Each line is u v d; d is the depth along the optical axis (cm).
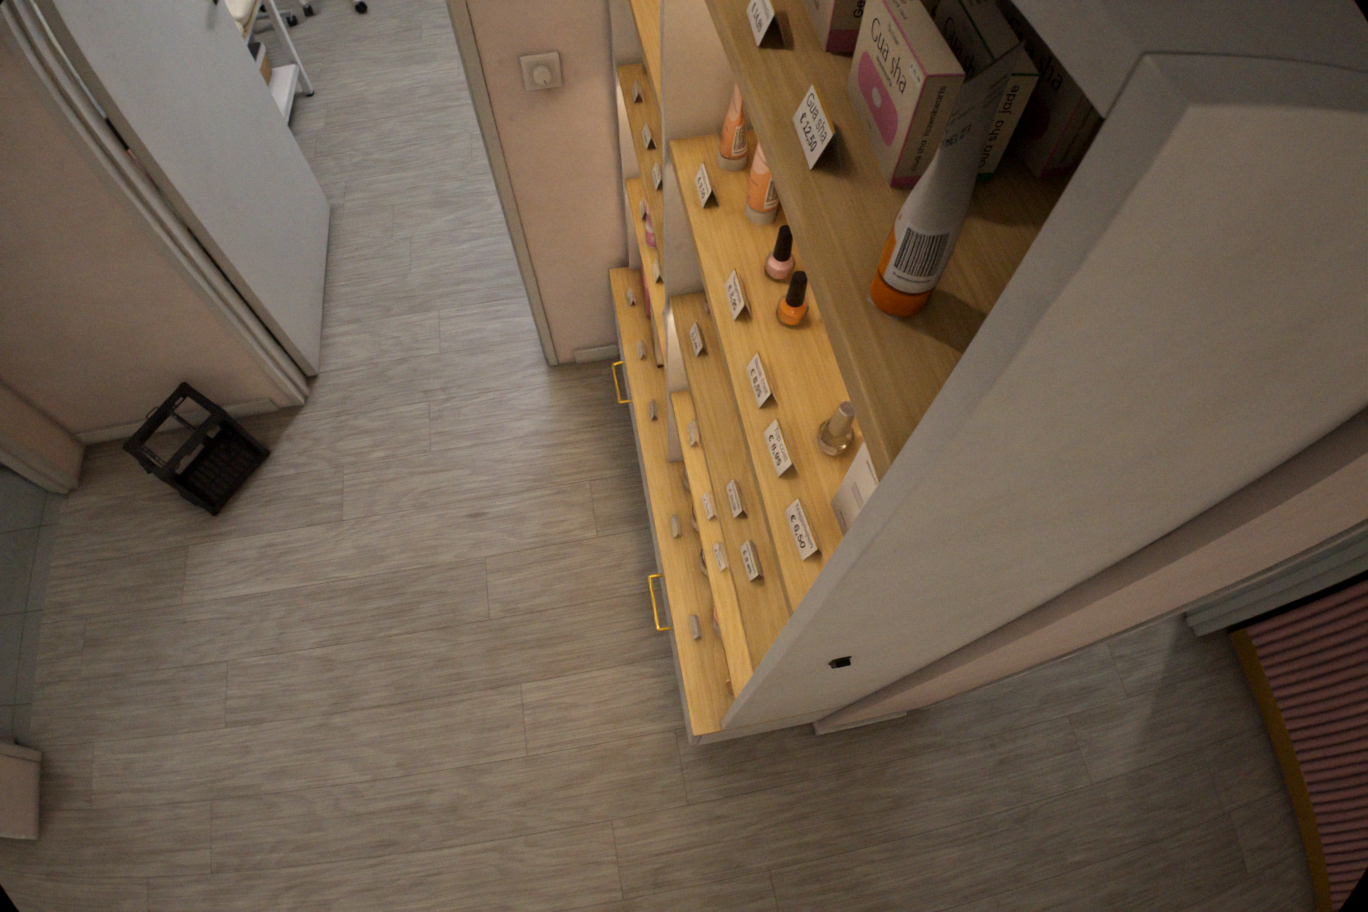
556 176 166.6
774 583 89.3
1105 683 187.7
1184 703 184.5
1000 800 174.2
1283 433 32.6
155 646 190.1
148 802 170.3
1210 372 23.6
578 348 230.3
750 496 94.9
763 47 46.4
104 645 189.6
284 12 324.7
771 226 77.5
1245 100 12.3
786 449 61.9
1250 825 168.2
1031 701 185.9
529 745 180.7
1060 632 77.4
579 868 167.2
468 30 129.4
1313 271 18.4
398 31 327.5
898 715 178.0
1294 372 25.3
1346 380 27.5
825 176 40.4
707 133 84.4
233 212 185.8
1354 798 145.9
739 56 45.8
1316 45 13.7
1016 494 32.0
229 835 167.7
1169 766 176.7
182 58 163.6
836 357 36.6
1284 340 22.4
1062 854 167.5
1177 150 13.1
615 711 184.9
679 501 162.3
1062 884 164.1
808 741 181.6
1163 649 191.8
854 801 174.7
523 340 240.4
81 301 166.7
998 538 38.9
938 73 33.5
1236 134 12.9
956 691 146.5
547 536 207.5
